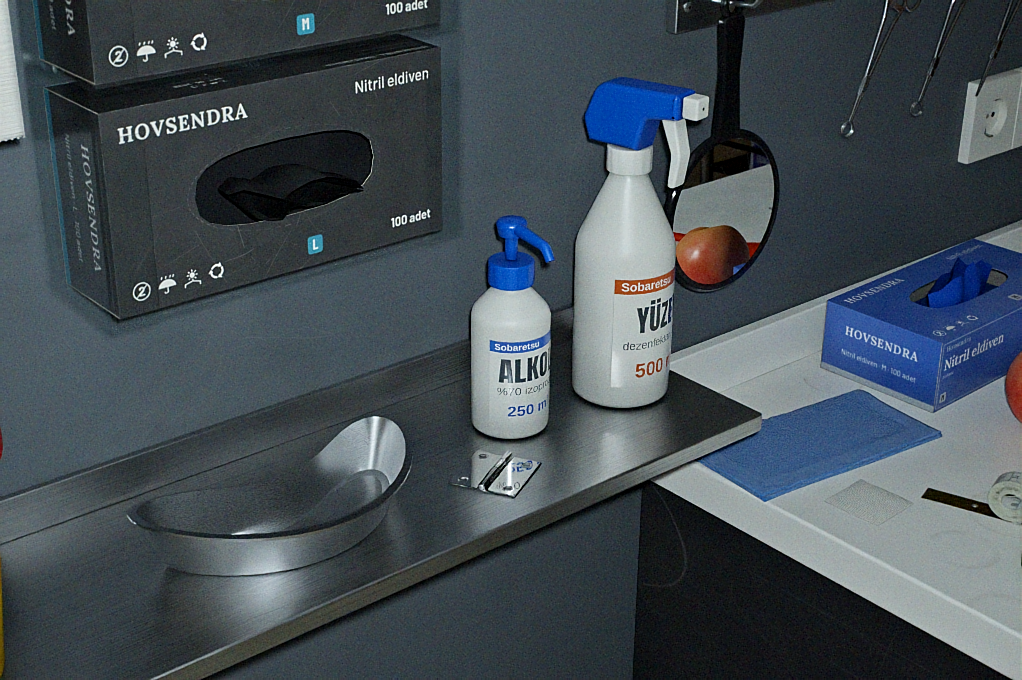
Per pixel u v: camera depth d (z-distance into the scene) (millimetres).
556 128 1189
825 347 1444
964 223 1607
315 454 1093
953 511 1225
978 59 1526
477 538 998
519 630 1358
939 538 1189
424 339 1173
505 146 1162
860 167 1459
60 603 928
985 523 1209
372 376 1140
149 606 926
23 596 934
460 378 1199
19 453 981
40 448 990
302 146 998
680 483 1308
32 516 993
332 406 1125
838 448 1306
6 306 943
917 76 1470
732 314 1406
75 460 1010
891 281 1468
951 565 1155
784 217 1409
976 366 1400
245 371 1074
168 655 883
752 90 1323
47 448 993
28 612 919
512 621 1348
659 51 1235
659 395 1165
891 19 1415
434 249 1150
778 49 1327
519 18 1130
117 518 1014
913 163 1512
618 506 1391
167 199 902
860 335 1410
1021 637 1077
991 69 1546
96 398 1004
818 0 1318
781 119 1361
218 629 905
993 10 1514
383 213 1008
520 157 1175
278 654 1182
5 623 909
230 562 943
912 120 1488
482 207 1167
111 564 966
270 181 951
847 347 1425
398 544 989
